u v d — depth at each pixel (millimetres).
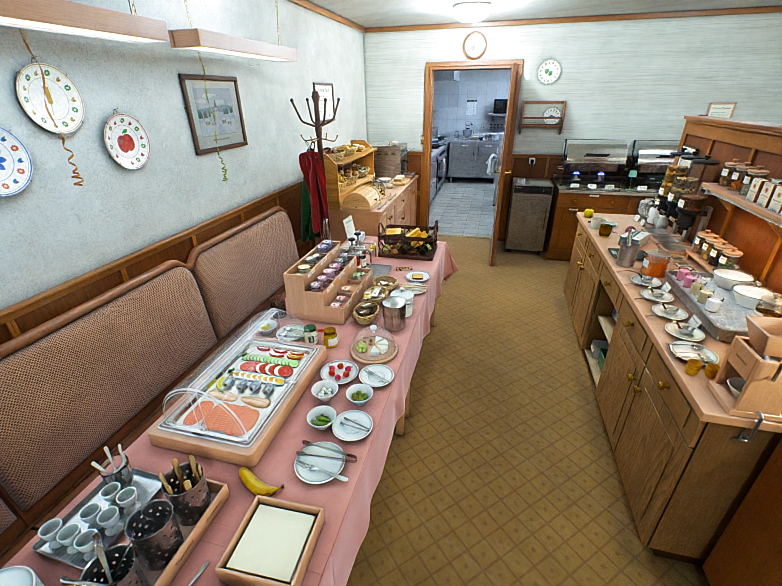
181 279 2028
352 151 3900
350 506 1135
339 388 1573
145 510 989
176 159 2120
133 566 859
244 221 2735
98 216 1729
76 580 816
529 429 2345
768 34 3815
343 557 1118
